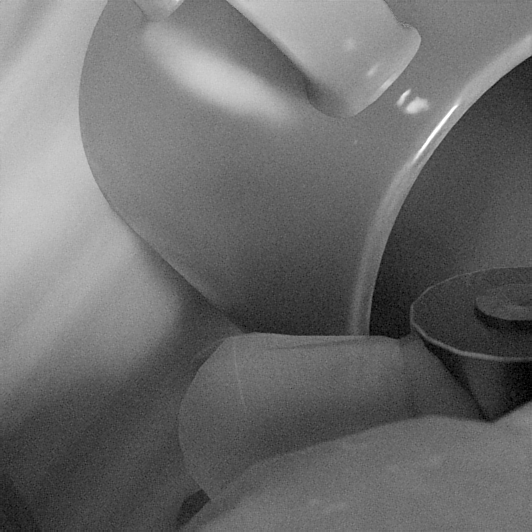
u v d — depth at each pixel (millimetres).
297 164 169
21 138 239
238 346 85
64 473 266
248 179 179
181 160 198
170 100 204
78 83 240
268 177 174
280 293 172
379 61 160
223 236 187
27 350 254
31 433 260
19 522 186
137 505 276
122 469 271
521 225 235
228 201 184
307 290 165
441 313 84
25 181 242
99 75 230
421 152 151
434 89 154
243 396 81
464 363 78
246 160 180
